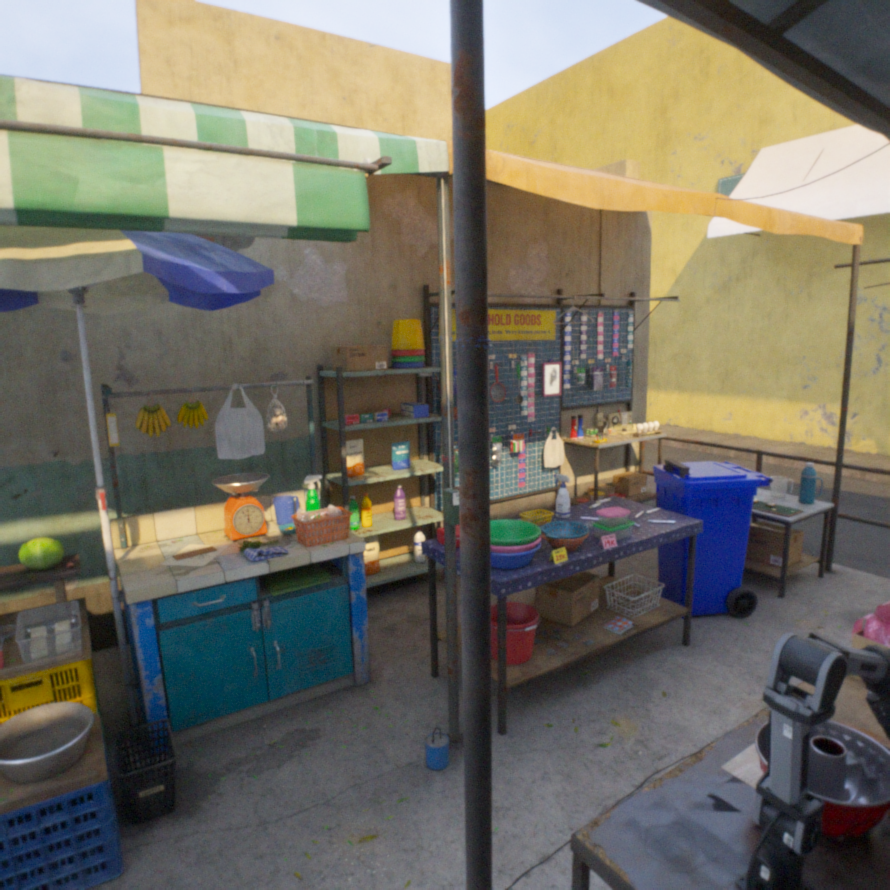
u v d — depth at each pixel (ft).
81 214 4.851
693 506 11.709
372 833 7.078
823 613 12.279
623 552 9.661
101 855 6.317
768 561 13.824
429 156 6.962
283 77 39.003
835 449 26.873
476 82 2.612
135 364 11.145
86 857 6.629
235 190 5.258
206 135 5.636
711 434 31.491
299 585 9.496
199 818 7.312
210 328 11.793
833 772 3.418
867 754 3.643
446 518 7.898
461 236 2.737
